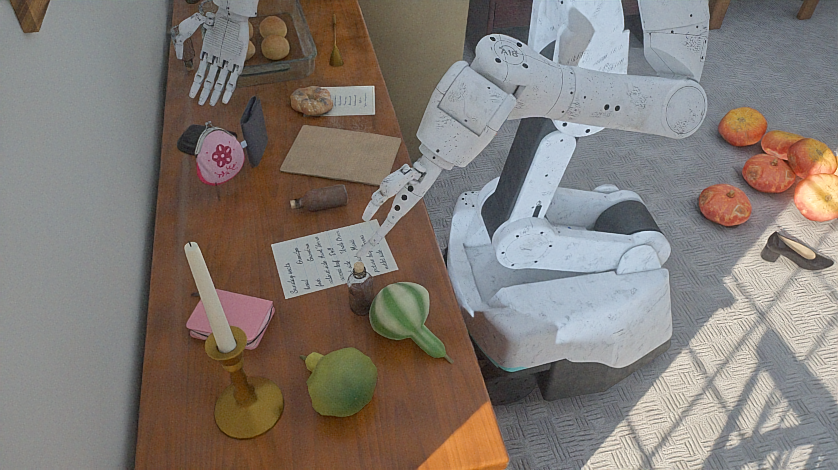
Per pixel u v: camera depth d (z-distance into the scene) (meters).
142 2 1.414
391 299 0.917
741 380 1.915
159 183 1.206
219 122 1.337
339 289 1.036
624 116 0.936
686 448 1.764
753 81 3.032
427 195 2.454
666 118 0.950
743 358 1.968
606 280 1.683
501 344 1.602
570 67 0.913
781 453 1.758
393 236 1.119
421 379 0.924
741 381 1.912
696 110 0.963
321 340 0.967
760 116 2.625
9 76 0.688
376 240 0.891
